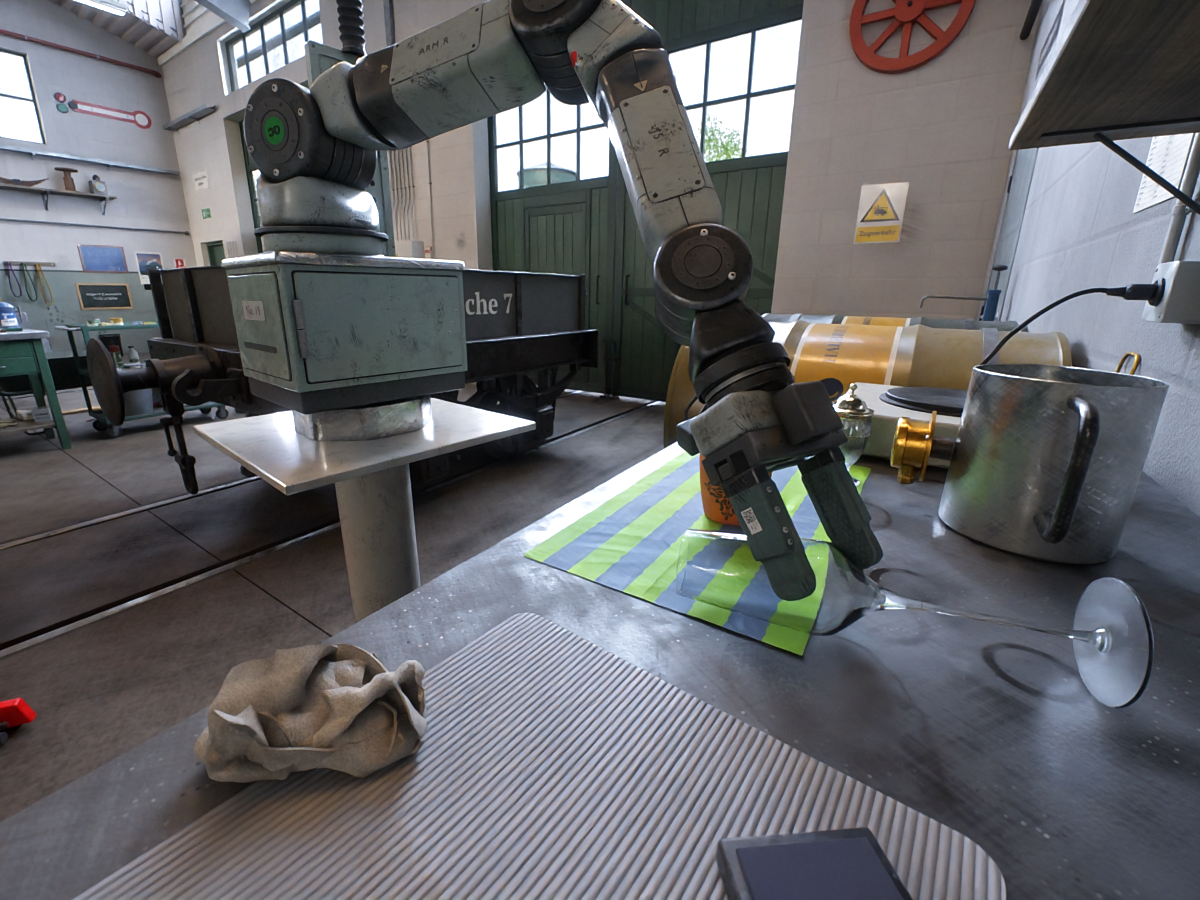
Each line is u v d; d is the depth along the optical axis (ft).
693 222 1.226
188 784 0.768
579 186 17.125
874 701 0.943
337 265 1.970
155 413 13.437
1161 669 1.016
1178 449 2.085
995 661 1.045
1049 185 5.834
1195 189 2.332
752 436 1.026
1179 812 0.725
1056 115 2.065
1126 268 3.031
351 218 2.057
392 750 0.777
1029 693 0.958
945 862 0.655
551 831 0.698
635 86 1.356
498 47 1.585
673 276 1.182
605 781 0.772
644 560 1.445
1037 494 1.414
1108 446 1.321
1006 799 0.752
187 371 6.698
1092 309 3.529
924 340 3.987
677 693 0.947
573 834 0.694
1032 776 0.788
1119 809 0.732
